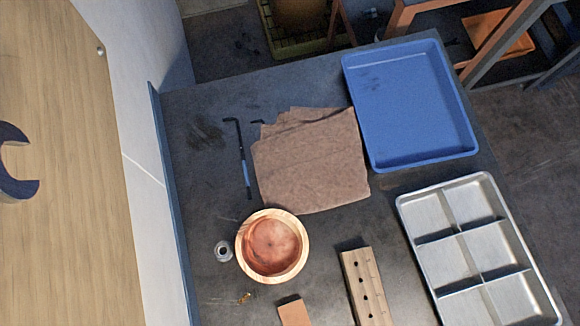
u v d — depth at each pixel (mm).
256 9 1977
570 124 1765
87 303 276
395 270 762
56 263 251
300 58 1887
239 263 707
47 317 228
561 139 1744
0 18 260
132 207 539
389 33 1081
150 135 740
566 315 734
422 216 792
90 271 292
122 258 357
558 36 1728
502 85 1666
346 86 887
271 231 773
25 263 221
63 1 375
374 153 833
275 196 777
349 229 787
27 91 269
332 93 881
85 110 359
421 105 866
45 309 228
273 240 768
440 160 783
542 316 729
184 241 770
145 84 807
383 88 881
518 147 1735
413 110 863
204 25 1951
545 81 1781
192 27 1948
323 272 762
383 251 773
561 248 1599
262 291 752
